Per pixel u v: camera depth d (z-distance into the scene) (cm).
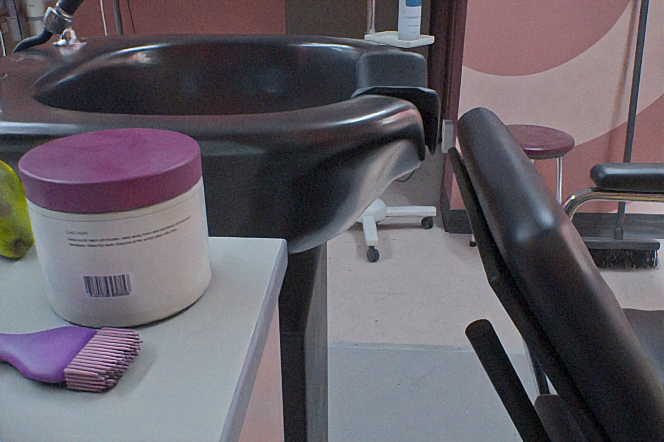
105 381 32.3
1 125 53.5
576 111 227.1
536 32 216.7
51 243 35.8
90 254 35.4
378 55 85.7
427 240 243.2
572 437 101.9
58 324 38.2
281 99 99.4
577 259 60.4
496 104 227.8
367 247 237.8
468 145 87.2
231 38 98.1
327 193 60.9
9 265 45.1
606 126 228.7
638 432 67.3
